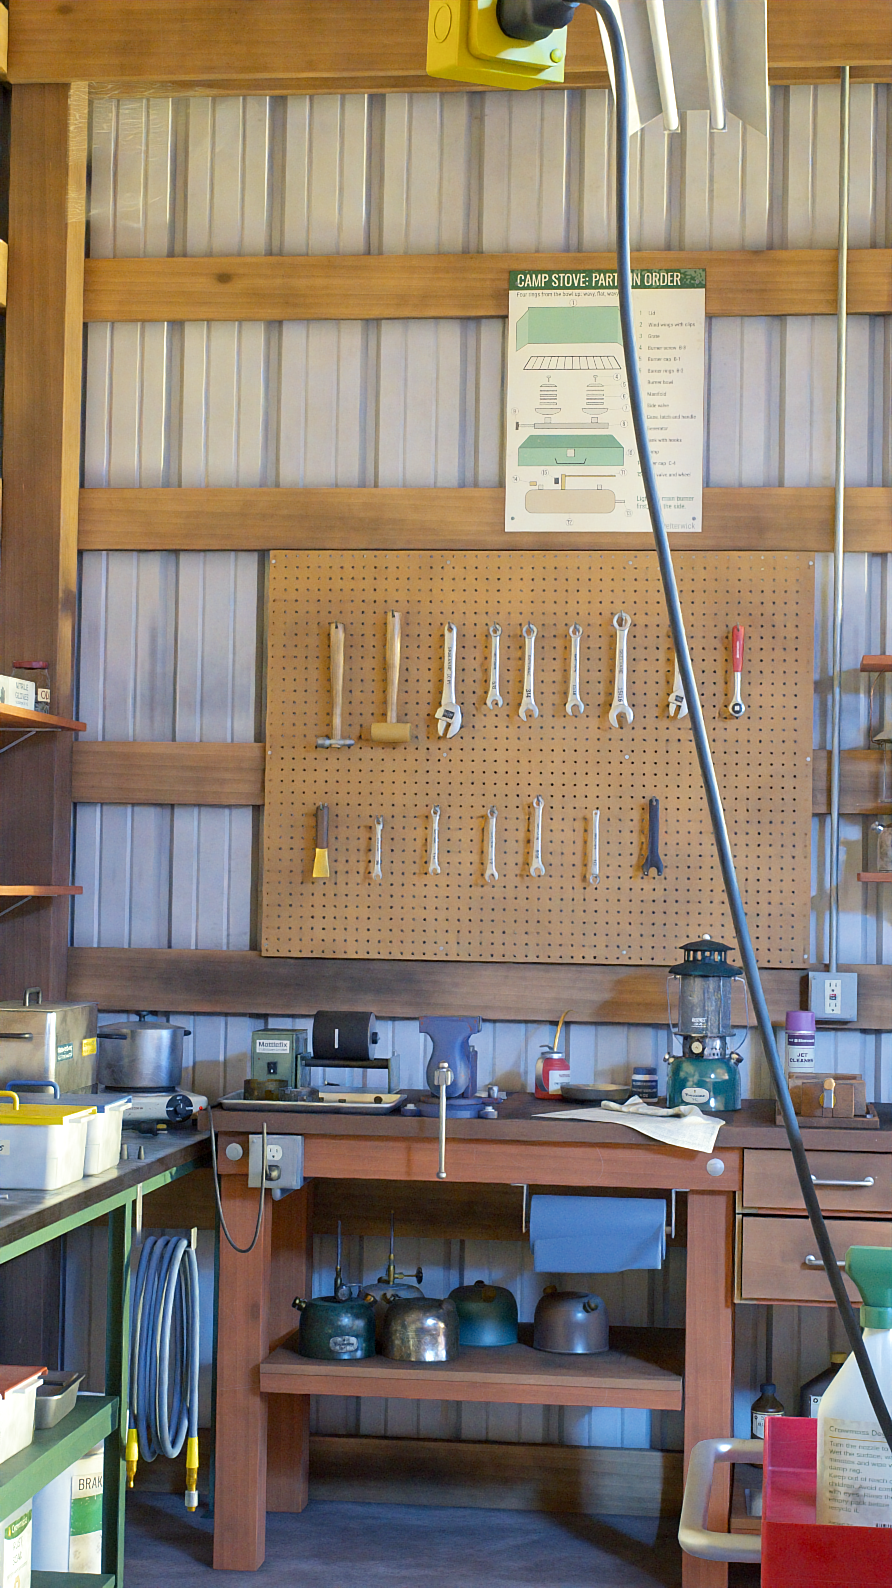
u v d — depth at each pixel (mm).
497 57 1482
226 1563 5245
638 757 5801
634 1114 5279
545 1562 5351
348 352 5980
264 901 5896
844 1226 5057
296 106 6016
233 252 6023
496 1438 5845
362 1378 5191
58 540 5867
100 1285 5973
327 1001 5892
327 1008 5891
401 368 5963
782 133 5890
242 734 5978
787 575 5773
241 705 5981
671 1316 5805
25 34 5881
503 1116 5212
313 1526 5613
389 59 5772
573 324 5875
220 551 6001
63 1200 4234
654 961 5779
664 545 1393
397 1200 5855
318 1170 5212
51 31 5873
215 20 5826
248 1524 5242
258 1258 5259
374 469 5980
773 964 5746
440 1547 5456
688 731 5789
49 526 5871
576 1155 5148
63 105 5903
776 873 5752
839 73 5822
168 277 6001
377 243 6000
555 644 5834
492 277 5905
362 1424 5885
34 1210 4090
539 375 5880
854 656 5808
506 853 5830
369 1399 5885
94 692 6026
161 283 6003
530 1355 5359
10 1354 5812
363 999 5882
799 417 5843
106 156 6070
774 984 5766
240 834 5970
